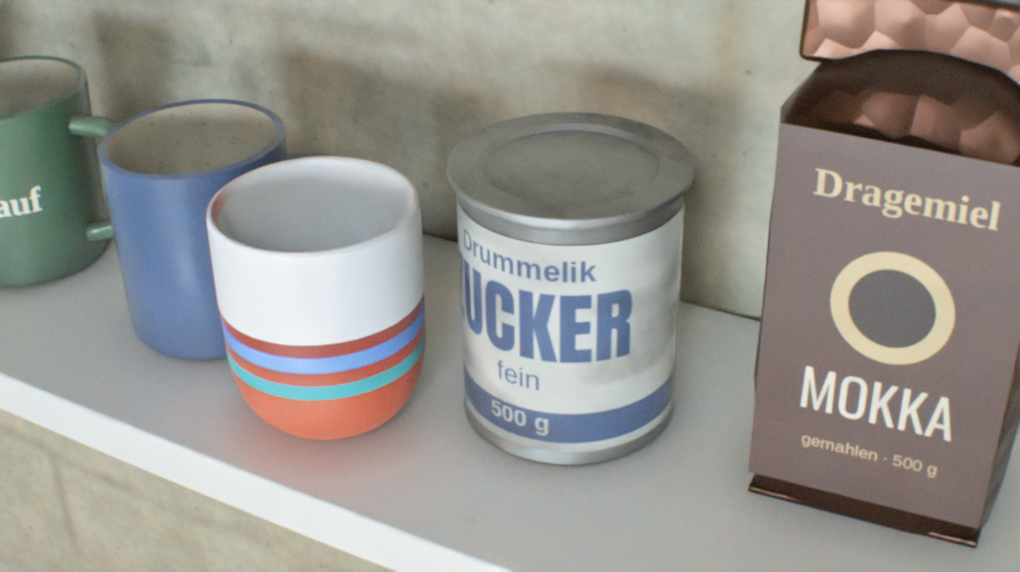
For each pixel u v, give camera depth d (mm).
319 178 563
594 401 521
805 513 508
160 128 619
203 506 922
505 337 516
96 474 974
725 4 564
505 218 485
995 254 423
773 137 582
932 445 466
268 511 541
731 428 555
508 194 495
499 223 493
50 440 986
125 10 743
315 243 577
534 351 512
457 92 655
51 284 667
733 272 623
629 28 593
